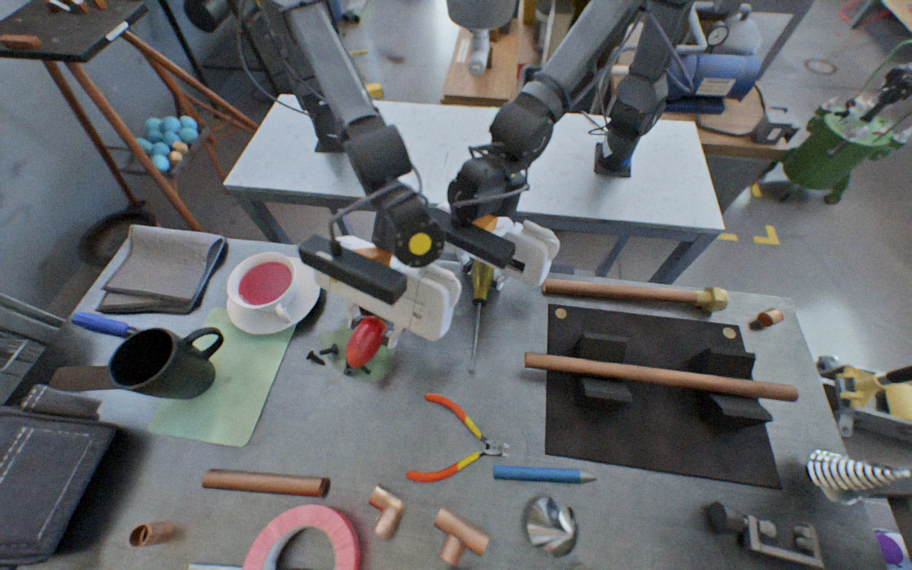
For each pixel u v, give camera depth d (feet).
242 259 2.153
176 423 1.680
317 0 1.341
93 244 5.146
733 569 1.378
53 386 1.781
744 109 4.724
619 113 2.190
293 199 2.575
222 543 1.452
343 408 1.707
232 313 1.899
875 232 5.699
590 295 1.947
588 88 1.424
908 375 3.510
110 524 1.492
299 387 1.762
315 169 2.580
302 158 2.641
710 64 4.283
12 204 4.805
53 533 1.375
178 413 1.703
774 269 5.395
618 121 2.250
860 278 5.289
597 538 1.435
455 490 1.529
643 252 5.597
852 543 1.411
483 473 1.559
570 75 1.340
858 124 5.104
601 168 2.509
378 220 1.391
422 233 1.226
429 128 2.783
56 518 1.387
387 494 1.457
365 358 1.555
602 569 1.386
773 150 4.362
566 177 2.490
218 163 6.809
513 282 2.035
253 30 7.341
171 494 1.542
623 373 1.600
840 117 5.238
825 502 1.481
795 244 5.615
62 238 5.398
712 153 4.511
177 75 4.569
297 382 1.774
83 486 1.471
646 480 1.533
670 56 1.832
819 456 1.447
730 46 4.451
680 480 1.531
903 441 4.193
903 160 6.485
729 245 5.630
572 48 1.339
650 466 1.545
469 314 1.941
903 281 5.249
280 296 1.831
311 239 1.304
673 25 1.654
